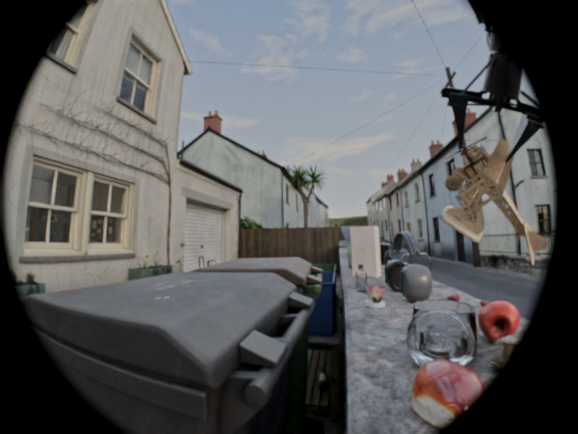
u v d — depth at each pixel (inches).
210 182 268.11
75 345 12.37
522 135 11.33
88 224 130.01
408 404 9.56
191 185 233.56
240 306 16.61
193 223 254.42
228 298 16.90
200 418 9.66
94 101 132.58
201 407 9.72
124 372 11.11
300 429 34.01
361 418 9.10
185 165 218.72
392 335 17.94
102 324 11.74
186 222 242.48
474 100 12.84
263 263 40.72
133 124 164.14
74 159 120.67
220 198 291.34
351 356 15.23
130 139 161.44
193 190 236.31
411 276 26.27
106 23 135.39
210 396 10.79
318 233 316.56
